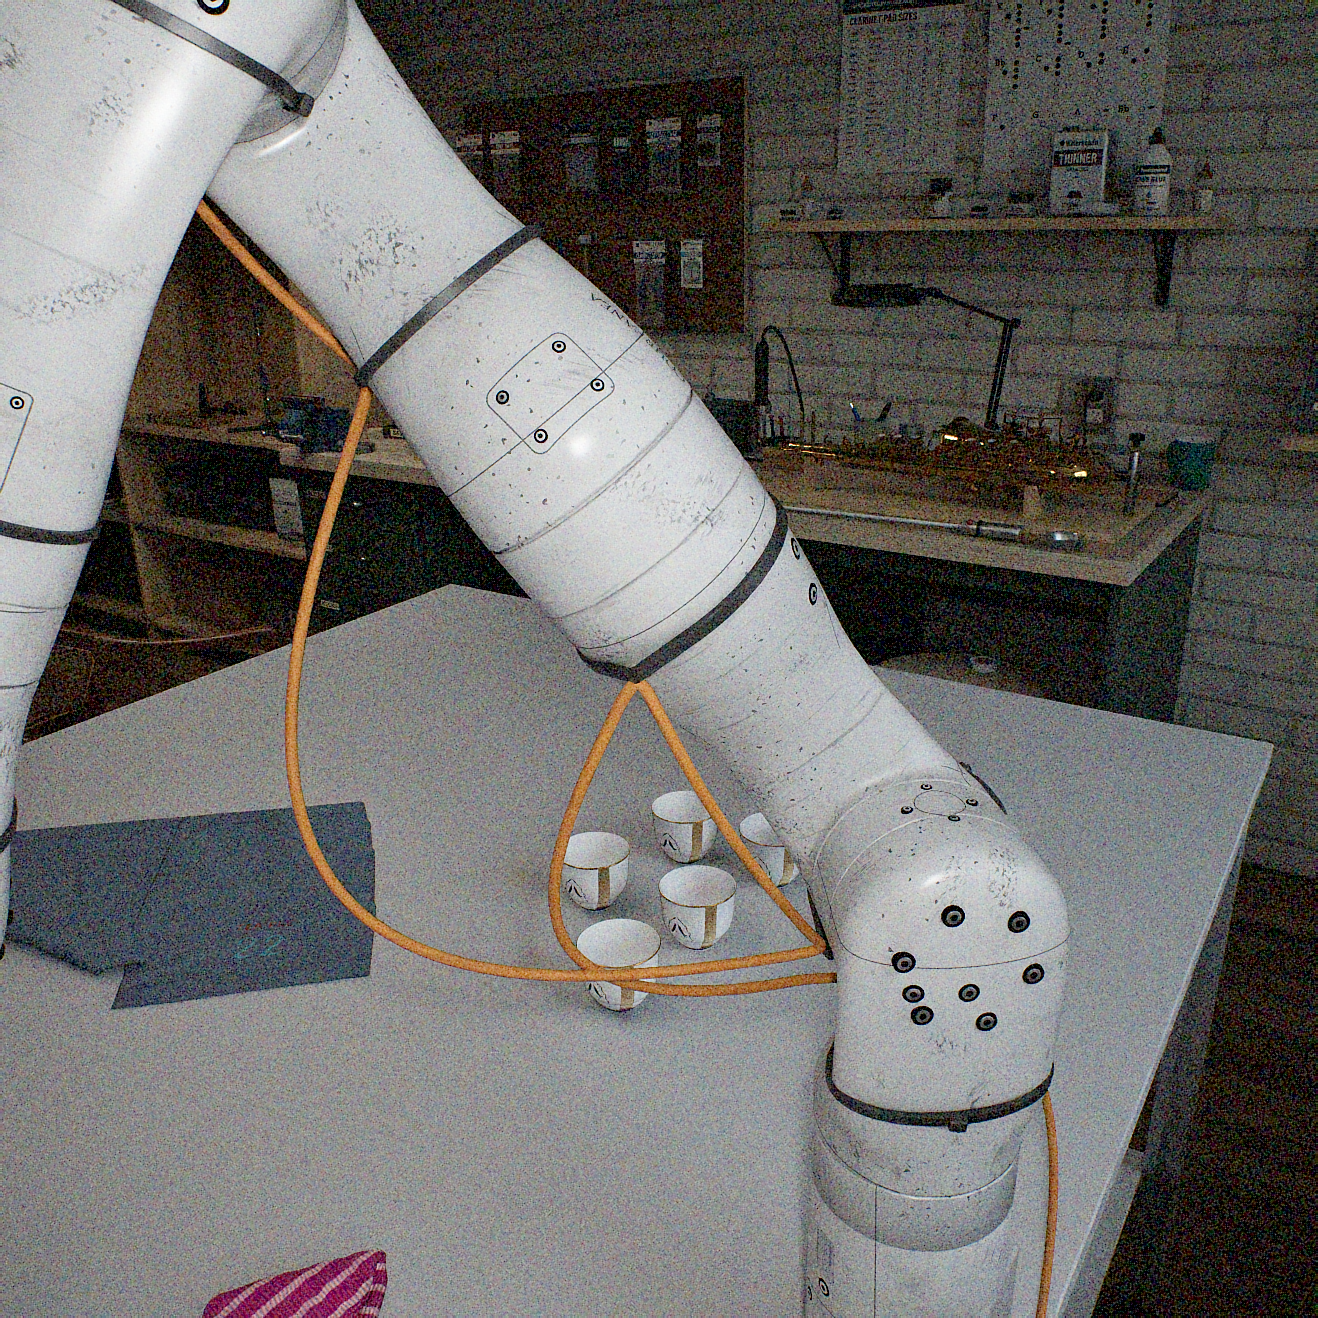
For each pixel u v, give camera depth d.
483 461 0.374
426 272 0.380
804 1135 0.740
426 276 0.380
